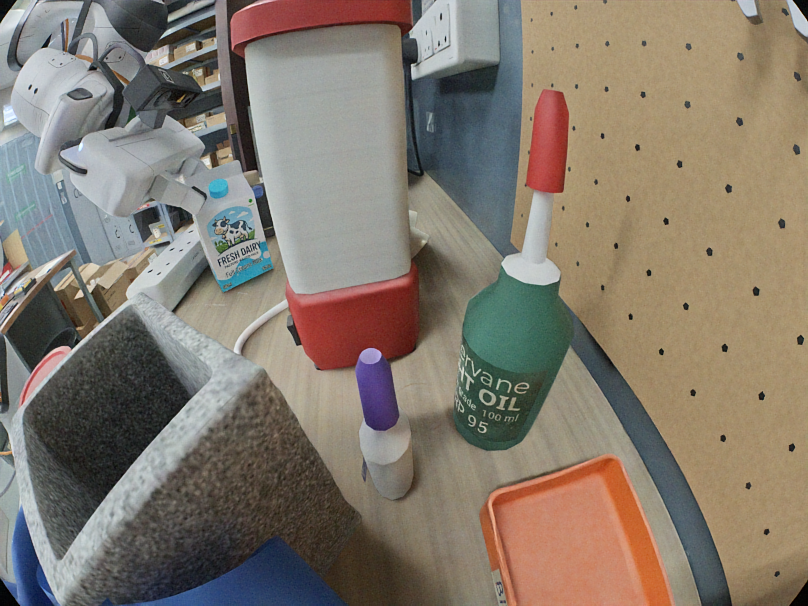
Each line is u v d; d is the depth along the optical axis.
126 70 0.164
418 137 0.633
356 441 0.150
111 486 0.053
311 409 0.166
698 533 0.064
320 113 0.107
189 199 0.204
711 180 0.062
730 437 0.057
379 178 0.130
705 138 0.059
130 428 0.064
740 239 0.055
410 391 0.175
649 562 0.064
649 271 0.105
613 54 0.085
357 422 0.159
